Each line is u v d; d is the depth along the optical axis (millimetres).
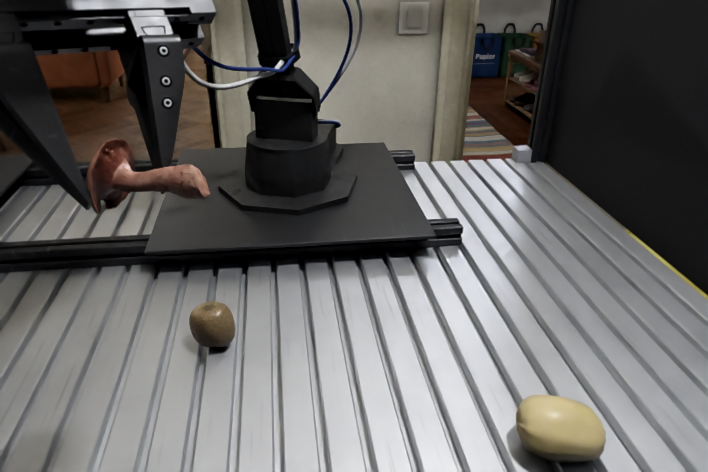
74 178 263
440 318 672
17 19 264
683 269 742
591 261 774
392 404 535
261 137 852
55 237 814
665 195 769
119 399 552
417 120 1738
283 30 733
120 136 4009
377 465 473
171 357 589
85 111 4542
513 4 5758
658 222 786
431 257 778
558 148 1054
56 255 727
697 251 716
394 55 1635
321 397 543
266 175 828
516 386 558
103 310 660
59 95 4962
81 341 610
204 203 836
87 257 740
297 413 523
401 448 489
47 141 255
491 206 925
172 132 289
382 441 496
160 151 286
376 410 528
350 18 808
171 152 289
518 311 669
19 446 486
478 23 5767
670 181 758
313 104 809
